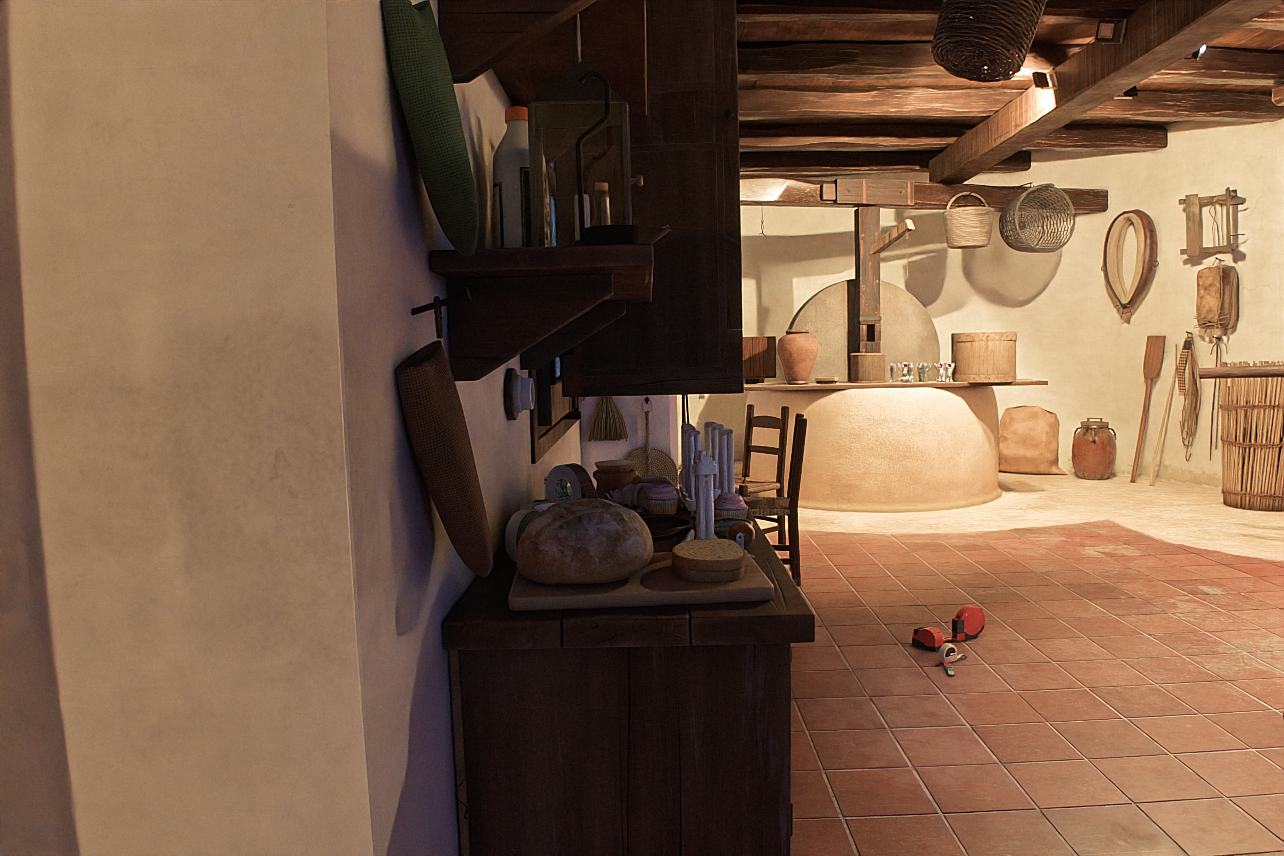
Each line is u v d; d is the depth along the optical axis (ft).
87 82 2.249
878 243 21.876
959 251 26.654
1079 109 15.453
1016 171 25.112
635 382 6.286
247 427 2.329
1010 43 9.886
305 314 2.300
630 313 6.228
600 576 3.543
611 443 10.245
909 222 21.161
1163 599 12.473
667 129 6.106
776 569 4.017
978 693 9.393
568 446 8.725
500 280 3.567
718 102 6.067
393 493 2.773
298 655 2.386
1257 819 6.583
